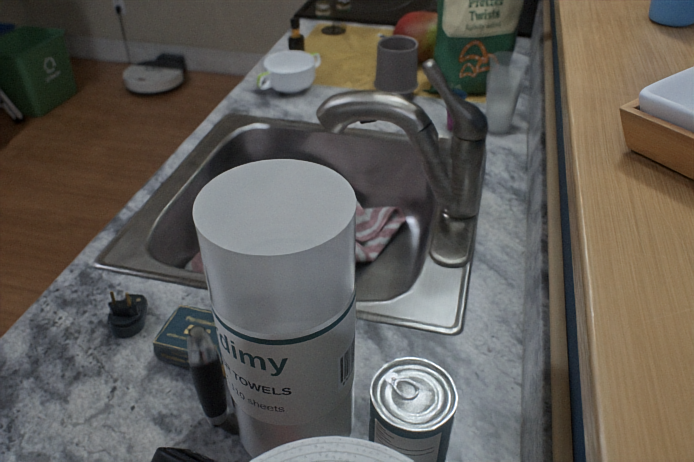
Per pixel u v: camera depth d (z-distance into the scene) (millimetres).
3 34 3101
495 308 731
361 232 1088
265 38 3301
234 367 487
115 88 3339
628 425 258
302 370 469
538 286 643
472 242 818
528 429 558
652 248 352
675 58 578
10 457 576
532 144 976
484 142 790
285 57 1239
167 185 944
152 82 3194
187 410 618
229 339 464
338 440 269
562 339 547
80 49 3646
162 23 3408
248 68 3429
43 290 2056
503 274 780
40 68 2988
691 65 564
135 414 614
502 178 961
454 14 1086
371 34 1472
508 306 734
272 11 3193
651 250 350
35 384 644
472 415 611
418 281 766
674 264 341
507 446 584
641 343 294
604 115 485
